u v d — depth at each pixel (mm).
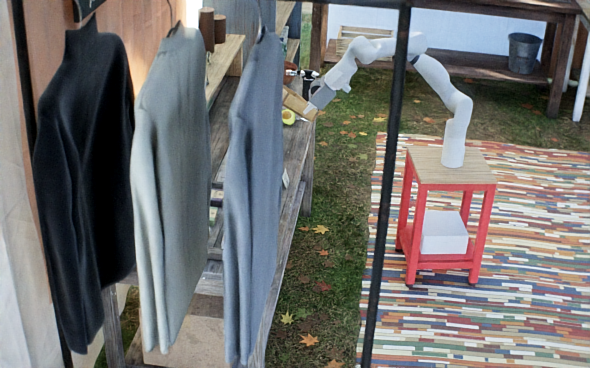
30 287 2335
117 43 1787
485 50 5855
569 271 3699
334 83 2815
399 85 1548
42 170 1485
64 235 1567
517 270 3696
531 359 3142
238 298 1621
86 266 1719
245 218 1483
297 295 3485
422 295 3507
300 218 4044
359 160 4625
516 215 4140
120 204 1917
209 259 2420
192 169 1824
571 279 3641
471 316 3384
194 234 1899
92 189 1836
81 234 1635
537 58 5835
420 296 3501
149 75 1462
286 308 3400
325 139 4850
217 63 3322
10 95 2080
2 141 2054
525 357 3153
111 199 1883
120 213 1927
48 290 2362
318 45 5267
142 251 1570
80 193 1638
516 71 5352
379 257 1760
